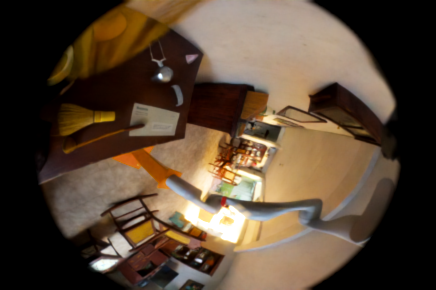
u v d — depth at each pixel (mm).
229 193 5878
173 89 227
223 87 592
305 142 1586
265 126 5738
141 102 162
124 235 233
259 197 2948
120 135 142
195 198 358
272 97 643
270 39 99
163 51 122
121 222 487
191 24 74
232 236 2742
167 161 1242
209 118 708
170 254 820
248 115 590
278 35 72
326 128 732
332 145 709
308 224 118
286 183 1792
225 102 620
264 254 594
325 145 878
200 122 753
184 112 313
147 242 298
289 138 2719
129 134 162
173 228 609
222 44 175
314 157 1113
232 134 649
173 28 78
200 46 192
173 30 83
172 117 272
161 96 205
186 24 71
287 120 1617
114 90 89
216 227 4101
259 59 222
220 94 618
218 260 886
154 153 990
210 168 3128
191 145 1676
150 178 1007
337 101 124
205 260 895
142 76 127
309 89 268
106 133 108
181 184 415
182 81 238
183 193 384
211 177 3666
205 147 2225
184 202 2171
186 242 621
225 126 670
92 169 306
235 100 587
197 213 3967
